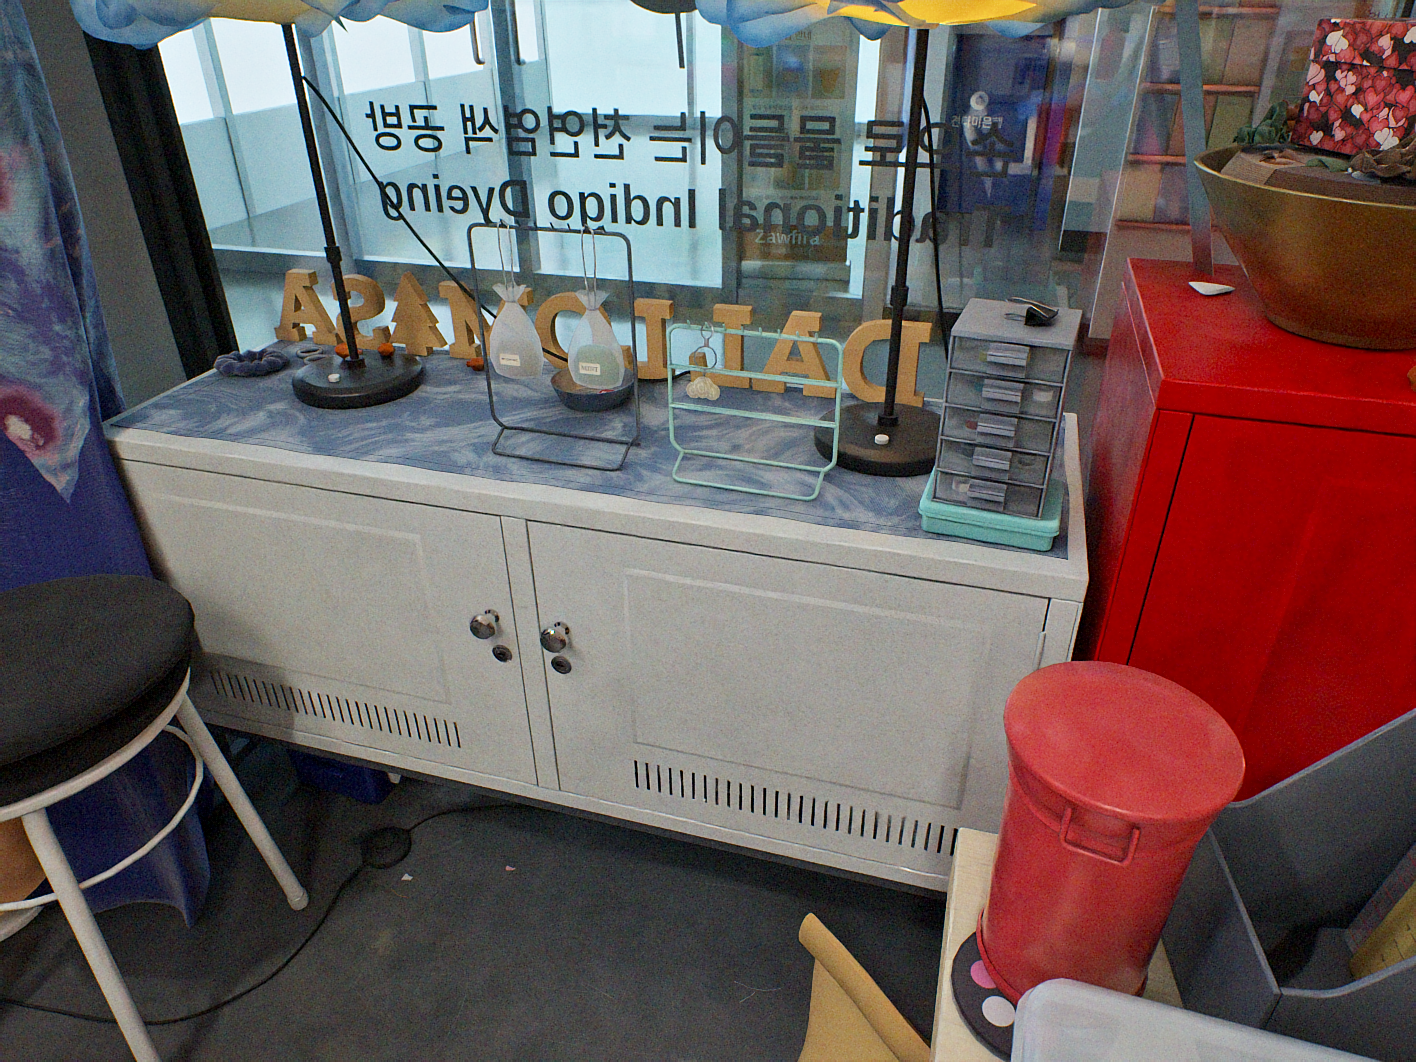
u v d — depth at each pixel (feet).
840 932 4.196
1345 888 1.356
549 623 3.623
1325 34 2.635
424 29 3.636
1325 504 2.575
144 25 3.115
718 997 3.932
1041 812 1.134
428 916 4.276
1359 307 2.579
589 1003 3.911
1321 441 2.505
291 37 3.547
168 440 3.784
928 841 3.842
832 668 3.333
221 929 4.218
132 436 3.820
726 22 2.961
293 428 3.869
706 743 3.689
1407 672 2.742
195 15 3.070
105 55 4.632
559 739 3.929
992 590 3.013
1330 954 1.362
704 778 4.150
